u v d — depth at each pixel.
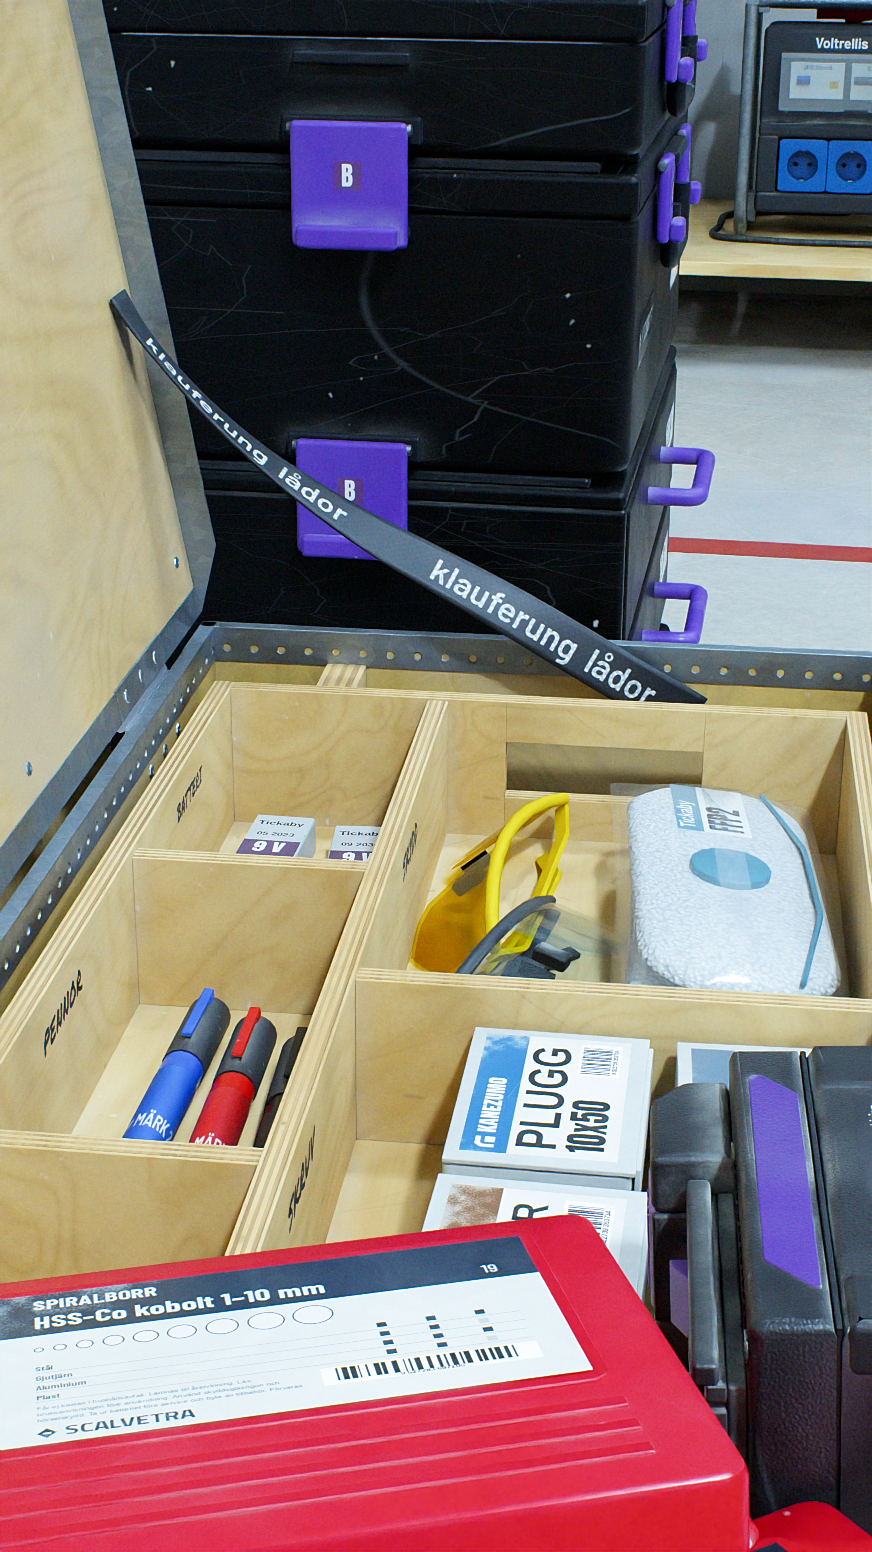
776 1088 0.515
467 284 1.148
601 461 1.172
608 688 0.995
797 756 0.965
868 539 2.180
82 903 0.781
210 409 0.968
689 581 2.048
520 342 1.155
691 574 2.069
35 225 0.860
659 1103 0.530
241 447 0.964
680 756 1.018
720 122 3.343
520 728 0.975
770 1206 0.470
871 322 3.212
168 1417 0.407
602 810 0.985
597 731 0.971
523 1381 0.415
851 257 2.881
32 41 0.881
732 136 3.347
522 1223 0.485
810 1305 0.437
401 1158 0.748
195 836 0.930
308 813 1.003
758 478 2.393
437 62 1.109
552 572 1.199
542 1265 0.463
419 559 0.984
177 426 0.996
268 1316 0.445
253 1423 0.404
